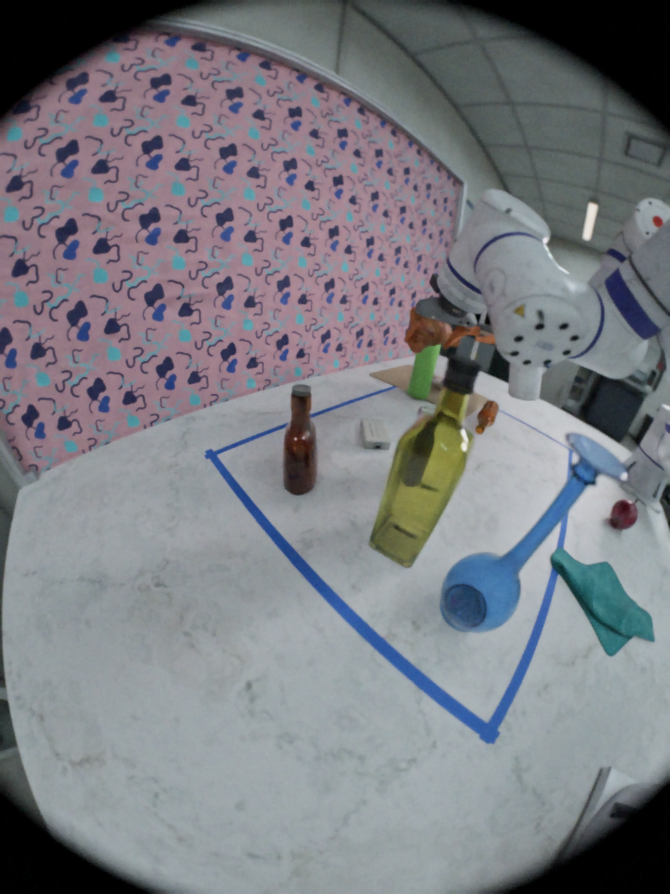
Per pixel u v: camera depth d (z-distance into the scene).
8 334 0.247
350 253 0.728
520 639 0.253
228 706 0.191
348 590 0.324
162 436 0.569
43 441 0.394
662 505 1.077
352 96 0.337
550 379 1.468
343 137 0.440
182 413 0.649
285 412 0.696
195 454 0.526
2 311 0.217
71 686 0.147
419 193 0.731
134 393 0.527
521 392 0.616
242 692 0.206
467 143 0.960
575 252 2.154
